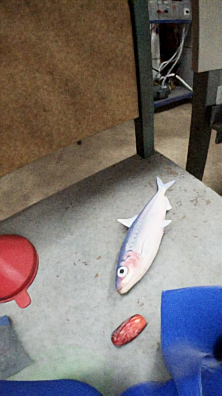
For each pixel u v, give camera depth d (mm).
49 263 324
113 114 365
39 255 336
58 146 348
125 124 2225
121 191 410
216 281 270
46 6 200
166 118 2229
